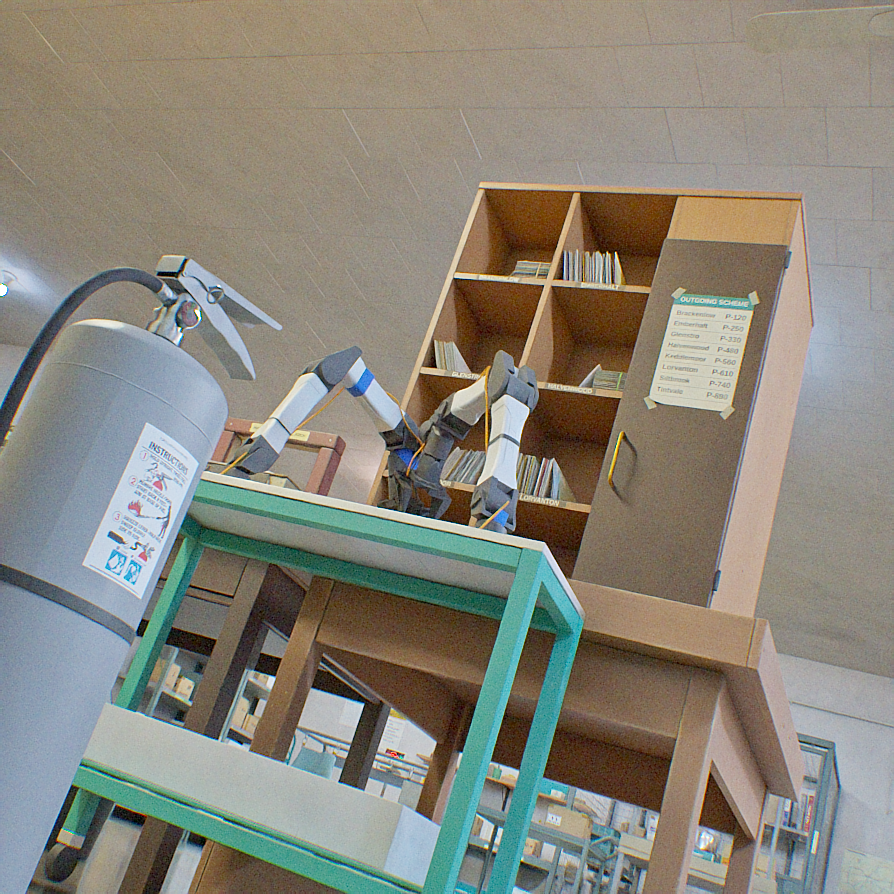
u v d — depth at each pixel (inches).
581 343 119.48
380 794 371.91
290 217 224.47
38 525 40.32
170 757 73.67
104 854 134.47
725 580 94.16
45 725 39.28
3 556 39.86
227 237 241.35
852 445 228.27
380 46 169.52
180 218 241.00
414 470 95.85
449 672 86.14
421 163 192.70
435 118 180.33
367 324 255.57
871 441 224.20
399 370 271.96
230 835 67.03
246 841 66.50
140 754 74.55
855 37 126.51
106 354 43.00
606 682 81.19
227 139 207.03
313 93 185.63
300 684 90.78
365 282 237.99
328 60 176.69
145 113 208.75
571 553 108.14
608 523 95.54
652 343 102.57
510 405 83.40
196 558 93.41
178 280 47.20
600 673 81.67
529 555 68.98
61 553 40.26
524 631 67.64
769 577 309.66
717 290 102.71
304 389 92.13
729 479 93.36
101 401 42.27
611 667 81.58
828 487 248.71
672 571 91.35
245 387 318.53
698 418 97.15
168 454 43.45
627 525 94.79
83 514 40.90
